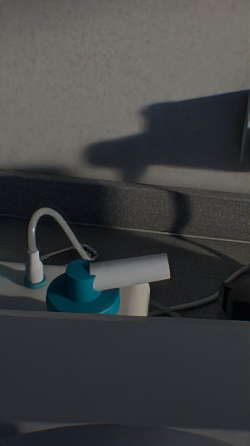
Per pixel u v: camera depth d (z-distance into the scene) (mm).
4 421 71
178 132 639
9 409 74
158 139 648
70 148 674
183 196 662
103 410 75
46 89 640
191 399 79
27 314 103
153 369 86
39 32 606
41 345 91
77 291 359
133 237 686
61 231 694
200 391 81
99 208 691
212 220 673
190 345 95
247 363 90
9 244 669
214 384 83
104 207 689
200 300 581
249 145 597
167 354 91
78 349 91
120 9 579
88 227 703
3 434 72
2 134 680
